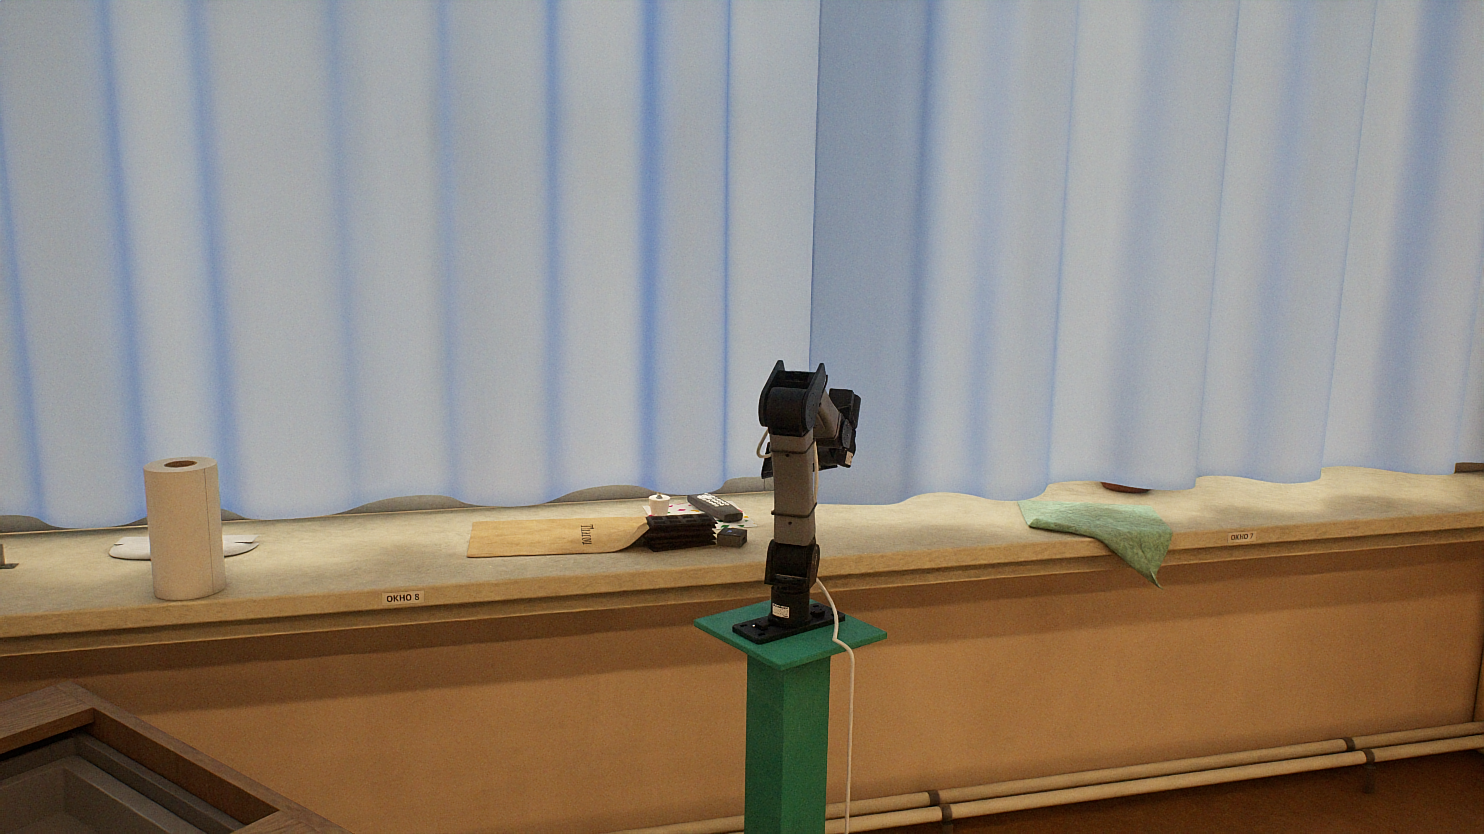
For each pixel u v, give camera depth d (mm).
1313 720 3013
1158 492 2727
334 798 2386
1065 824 2755
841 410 2126
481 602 2113
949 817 2622
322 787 2375
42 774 1295
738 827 2564
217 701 2289
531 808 2501
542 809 2508
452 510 2492
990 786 2727
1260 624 2911
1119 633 2807
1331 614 2963
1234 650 2906
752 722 1966
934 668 2693
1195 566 2828
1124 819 2781
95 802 1269
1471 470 2993
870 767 2699
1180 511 2568
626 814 2562
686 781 2584
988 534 2375
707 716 2567
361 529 2347
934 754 2737
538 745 2478
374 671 2358
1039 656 2761
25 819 1283
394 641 2357
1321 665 2986
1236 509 2590
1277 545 2547
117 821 1243
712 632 1919
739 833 2511
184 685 2267
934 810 2620
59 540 2247
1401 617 3025
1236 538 2451
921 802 2675
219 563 1976
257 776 2337
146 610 1917
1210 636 2879
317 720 2347
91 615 1896
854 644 1874
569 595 2153
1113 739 2862
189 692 2272
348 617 2056
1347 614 2977
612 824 2557
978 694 2737
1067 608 2756
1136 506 2585
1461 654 3102
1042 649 2759
